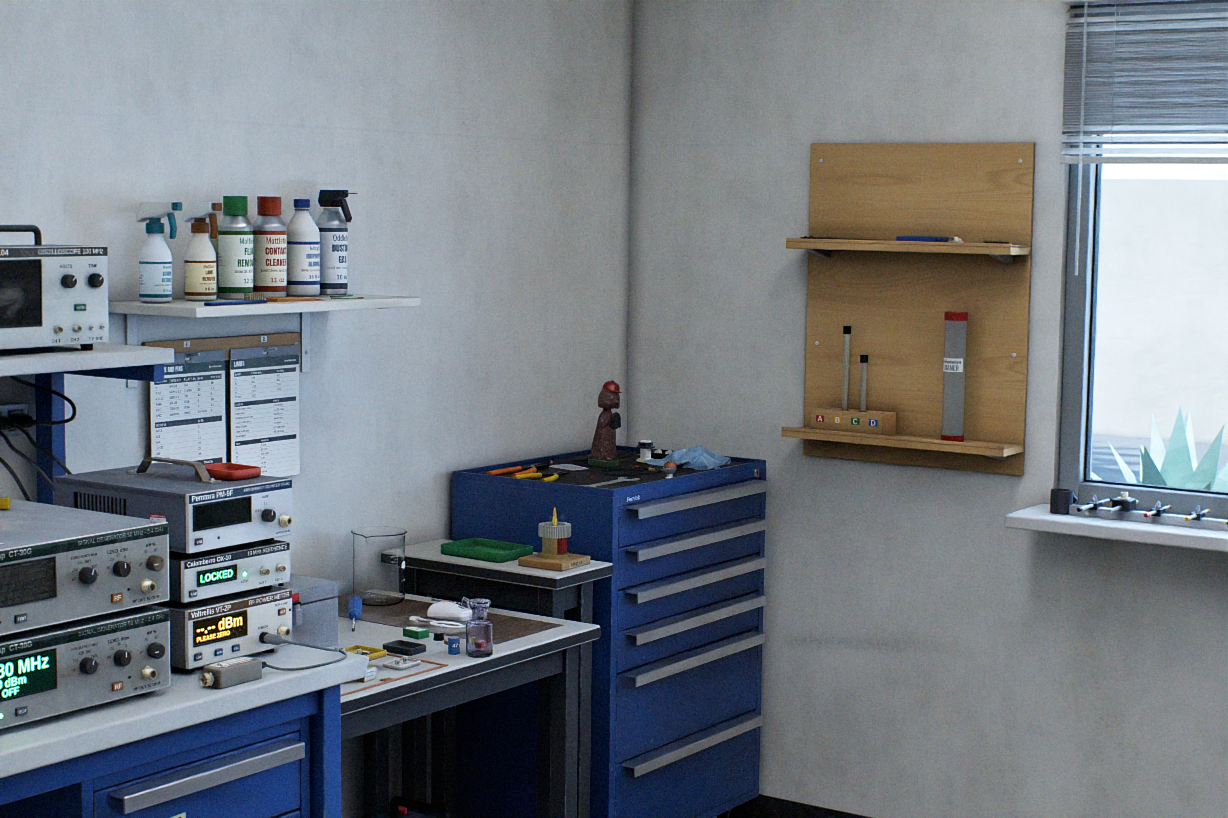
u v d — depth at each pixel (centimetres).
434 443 431.0
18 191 333.4
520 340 454.2
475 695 358.7
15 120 331.8
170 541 286.7
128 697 274.6
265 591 301.5
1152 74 404.5
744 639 452.3
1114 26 410.1
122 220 353.0
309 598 355.7
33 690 256.1
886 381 449.2
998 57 428.3
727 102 469.0
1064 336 427.5
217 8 368.3
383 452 417.1
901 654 453.8
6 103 329.9
